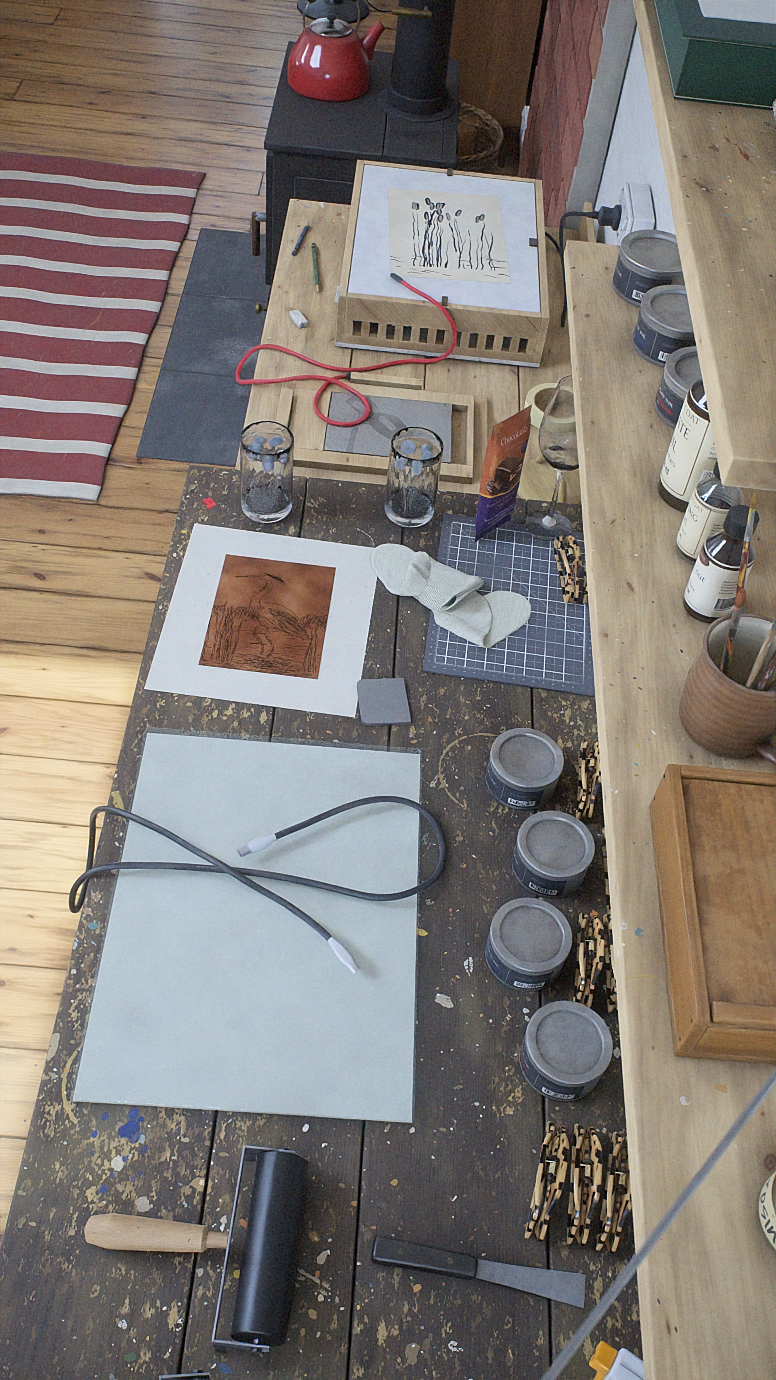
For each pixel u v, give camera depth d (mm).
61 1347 1042
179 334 3432
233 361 3375
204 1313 1069
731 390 745
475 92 3972
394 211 2260
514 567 1692
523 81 3938
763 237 865
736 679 1009
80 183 3892
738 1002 781
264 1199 1086
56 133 4092
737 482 718
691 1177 760
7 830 2375
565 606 1653
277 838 1362
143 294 3531
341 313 2096
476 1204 1148
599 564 1104
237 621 1585
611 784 948
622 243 1365
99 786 2458
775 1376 693
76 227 3730
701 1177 338
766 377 757
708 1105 791
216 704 1497
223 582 1627
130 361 3325
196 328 3457
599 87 2346
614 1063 1249
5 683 2603
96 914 1303
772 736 960
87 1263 1086
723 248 851
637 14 1134
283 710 1501
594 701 1554
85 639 2700
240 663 1540
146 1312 1065
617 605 1073
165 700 1494
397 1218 1134
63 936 2244
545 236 2453
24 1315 1055
